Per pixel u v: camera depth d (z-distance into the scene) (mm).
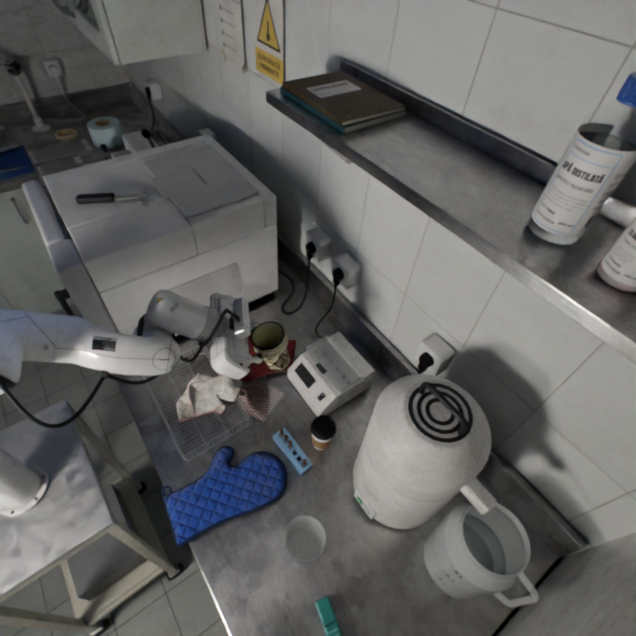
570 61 529
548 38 539
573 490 831
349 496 991
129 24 1196
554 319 705
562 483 848
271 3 978
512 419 894
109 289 1006
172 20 1251
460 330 917
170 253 1042
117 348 688
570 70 533
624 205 532
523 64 577
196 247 1085
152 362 722
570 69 533
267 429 1098
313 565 891
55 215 1059
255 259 1245
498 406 915
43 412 1169
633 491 716
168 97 1933
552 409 790
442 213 554
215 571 876
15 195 1902
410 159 642
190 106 1740
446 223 556
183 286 1141
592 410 716
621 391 657
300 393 1162
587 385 704
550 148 593
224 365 820
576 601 690
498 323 815
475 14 604
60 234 986
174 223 1026
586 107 535
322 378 1110
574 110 548
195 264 1116
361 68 836
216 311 848
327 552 909
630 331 421
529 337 765
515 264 491
